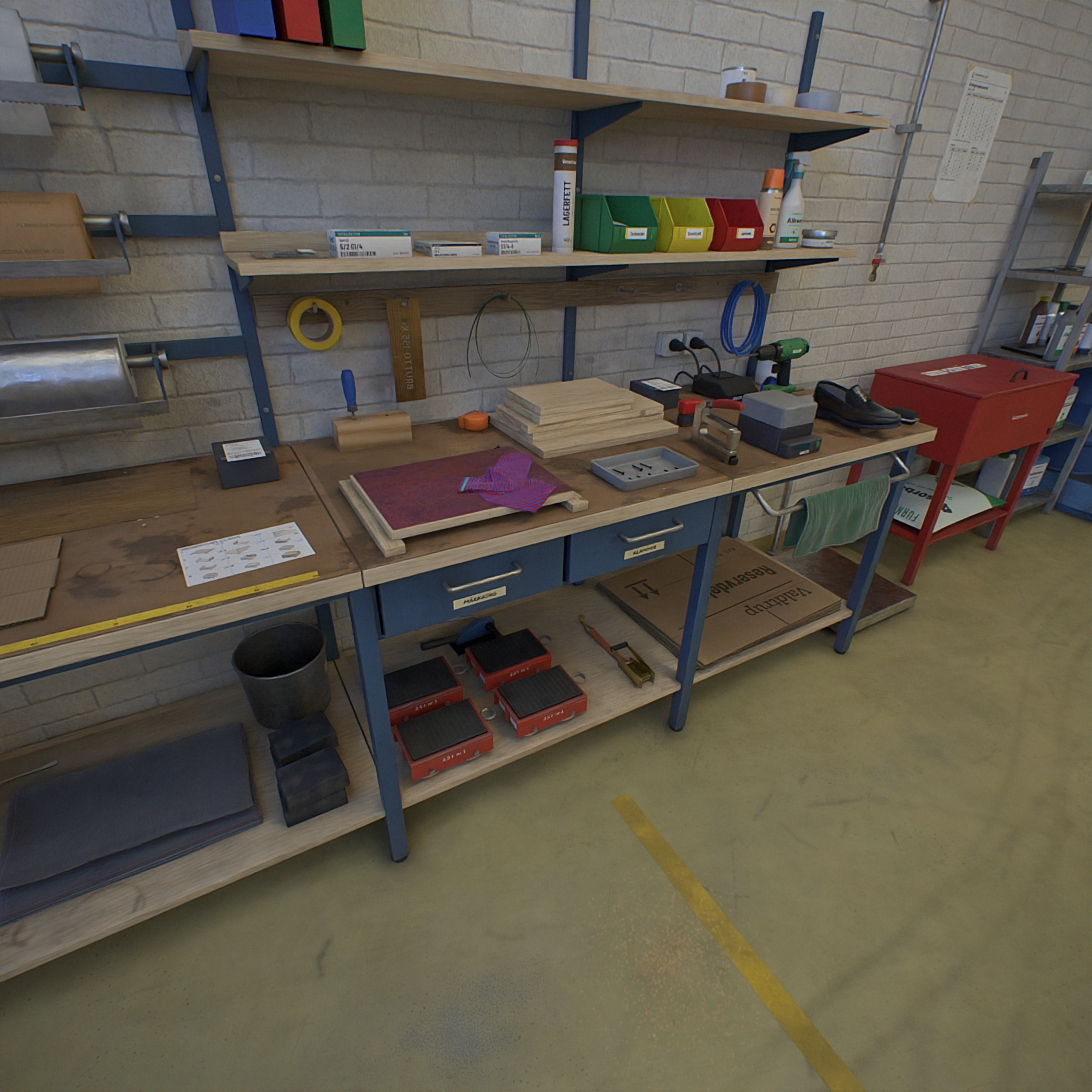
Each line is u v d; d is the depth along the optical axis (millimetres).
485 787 1756
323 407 1623
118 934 1388
